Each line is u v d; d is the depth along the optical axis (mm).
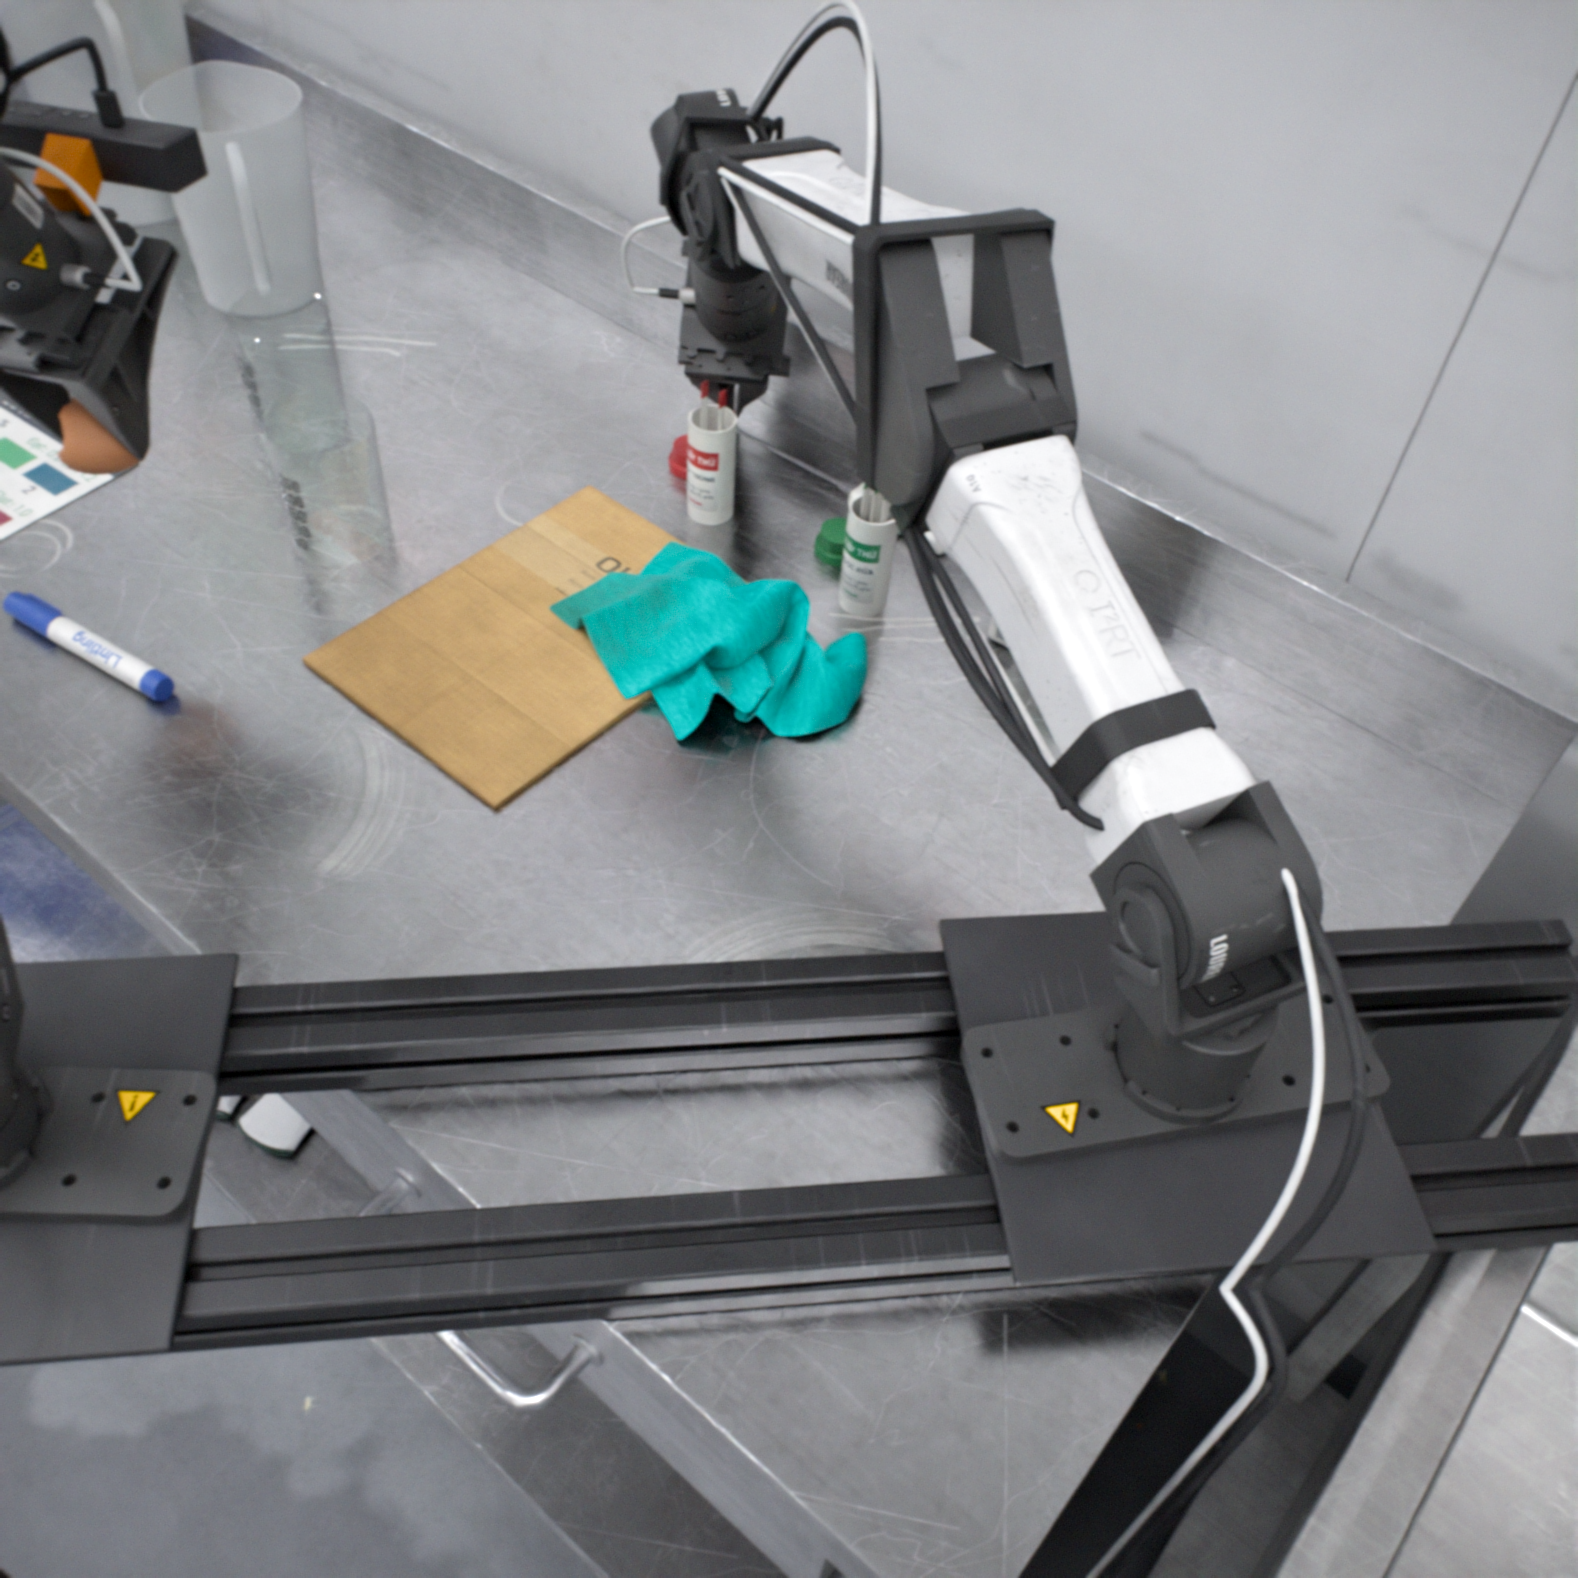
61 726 871
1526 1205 681
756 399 1069
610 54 1136
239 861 814
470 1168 702
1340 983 583
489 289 1224
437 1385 1271
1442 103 772
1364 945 775
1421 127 786
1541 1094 768
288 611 950
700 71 1088
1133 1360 661
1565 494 845
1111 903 652
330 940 783
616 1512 1213
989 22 915
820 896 824
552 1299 633
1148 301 952
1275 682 967
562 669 925
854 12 720
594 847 837
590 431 1101
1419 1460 641
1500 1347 680
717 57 1070
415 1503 1428
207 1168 1389
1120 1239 650
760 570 1008
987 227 672
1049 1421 641
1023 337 693
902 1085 747
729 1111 731
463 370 1143
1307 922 599
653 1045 722
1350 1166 576
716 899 818
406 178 1278
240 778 853
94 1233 621
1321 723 944
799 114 1050
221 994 703
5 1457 1431
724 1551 1199
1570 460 833
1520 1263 705
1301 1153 590
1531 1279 701
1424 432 880
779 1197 659
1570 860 980
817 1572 705
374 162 1296
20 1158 621
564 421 1107
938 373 679
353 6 1304
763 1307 666
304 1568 1384
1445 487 891
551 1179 701
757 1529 734
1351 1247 655
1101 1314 674
